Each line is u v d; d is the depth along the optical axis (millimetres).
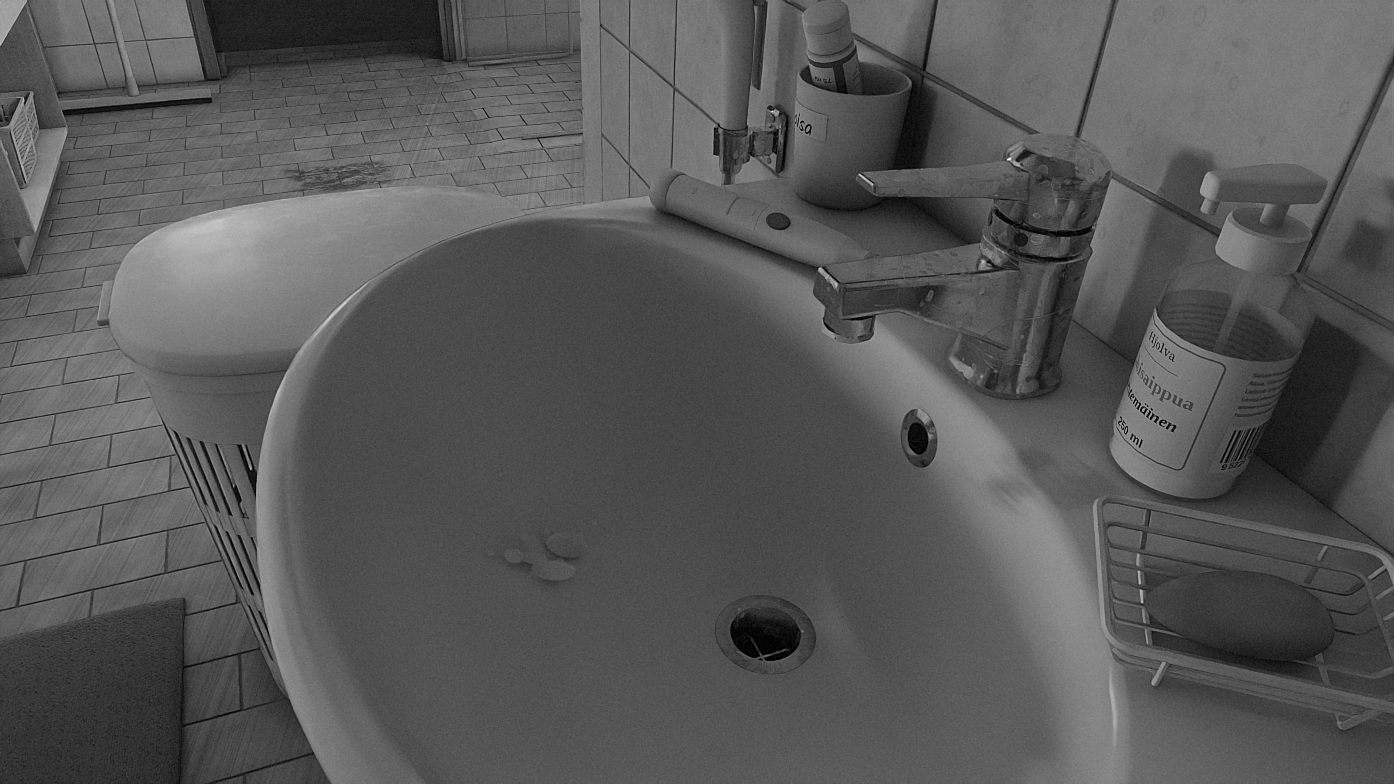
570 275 671
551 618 543
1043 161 446
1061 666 399
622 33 1230
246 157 2819
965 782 437
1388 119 388
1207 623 359
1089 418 495
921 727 490
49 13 3081
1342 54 400
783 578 614
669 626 575
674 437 671
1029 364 498
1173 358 413
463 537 549
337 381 517
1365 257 408
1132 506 402
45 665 1322
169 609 1410
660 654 554
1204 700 353
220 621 1411
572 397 668
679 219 669
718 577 613
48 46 3129
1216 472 429
